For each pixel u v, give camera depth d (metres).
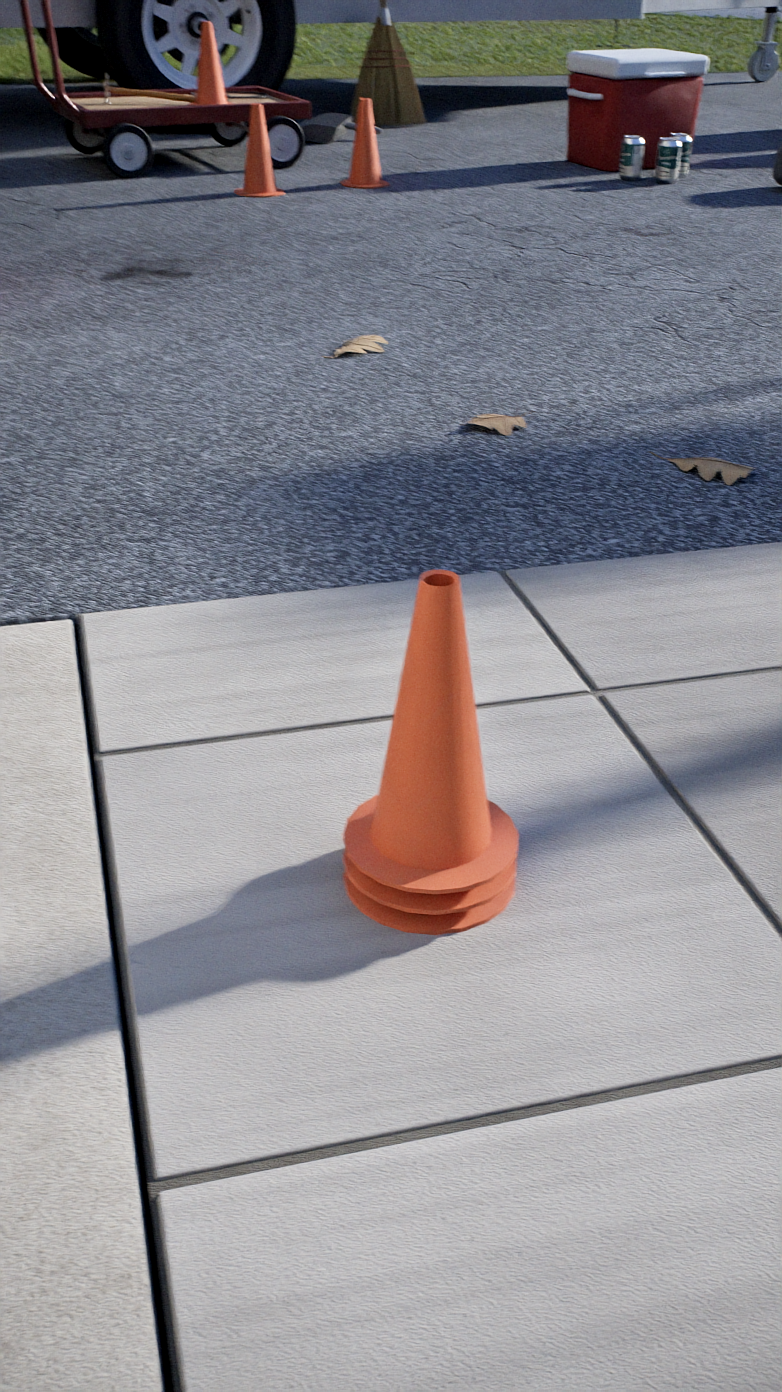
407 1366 0.714
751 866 1.094
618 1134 0.852
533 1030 0.931
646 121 4.065
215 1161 0.830
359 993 0.961
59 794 1.180
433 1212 0.799
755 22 9.914
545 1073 0.896
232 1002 0.951
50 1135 0.851
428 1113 0.865
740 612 1.495
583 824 1.143
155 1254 0.789
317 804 1.164
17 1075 0.895
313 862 1.093
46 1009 0.949
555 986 0.969
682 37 8.673
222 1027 0.930
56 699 1.323
